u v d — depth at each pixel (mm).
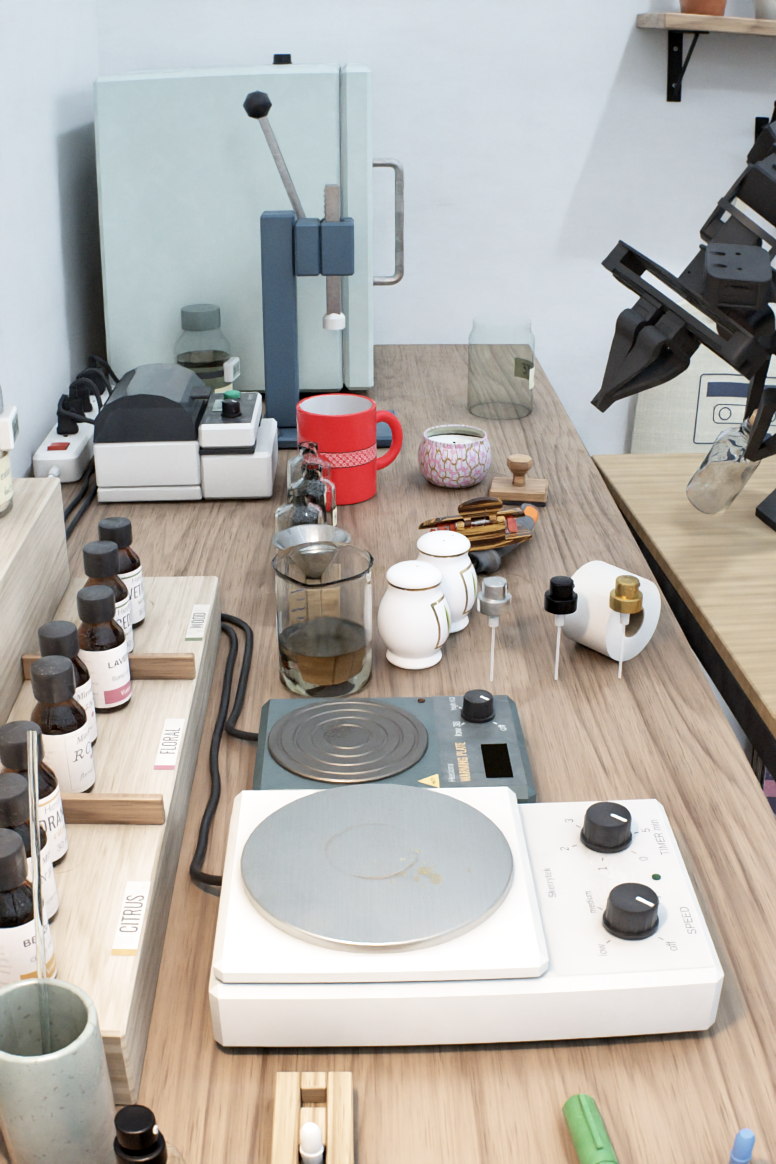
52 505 953
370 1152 549
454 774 794
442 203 1853
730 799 810
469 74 1775
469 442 1315
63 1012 535
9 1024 529
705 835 774
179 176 1511
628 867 672
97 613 791
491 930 606
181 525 1250
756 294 873
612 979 593
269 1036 598
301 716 855
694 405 1948
